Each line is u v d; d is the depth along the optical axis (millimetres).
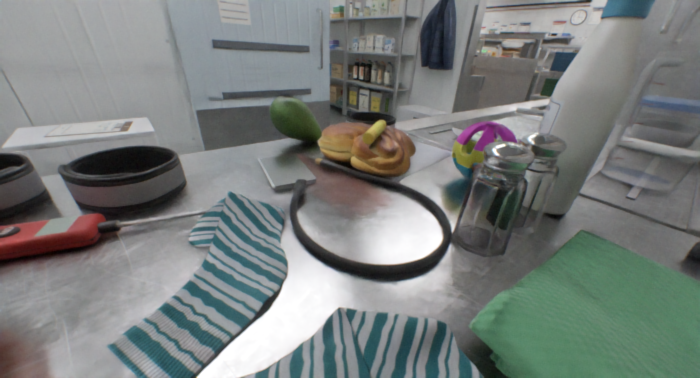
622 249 233
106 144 1383
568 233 272
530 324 141
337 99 4557
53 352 143
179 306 170
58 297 173
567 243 235
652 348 145
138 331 154
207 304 172
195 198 289
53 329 154
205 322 161
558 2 6121
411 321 157
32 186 257
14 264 195
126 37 1672
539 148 229
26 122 1561
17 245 194
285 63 2251
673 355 145
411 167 400
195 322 161
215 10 1816
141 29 1699
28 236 199
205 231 235
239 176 341
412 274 209
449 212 294
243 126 2248
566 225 285
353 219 271
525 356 131
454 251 237
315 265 211
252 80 2145
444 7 2810
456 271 215
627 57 232
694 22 1264
